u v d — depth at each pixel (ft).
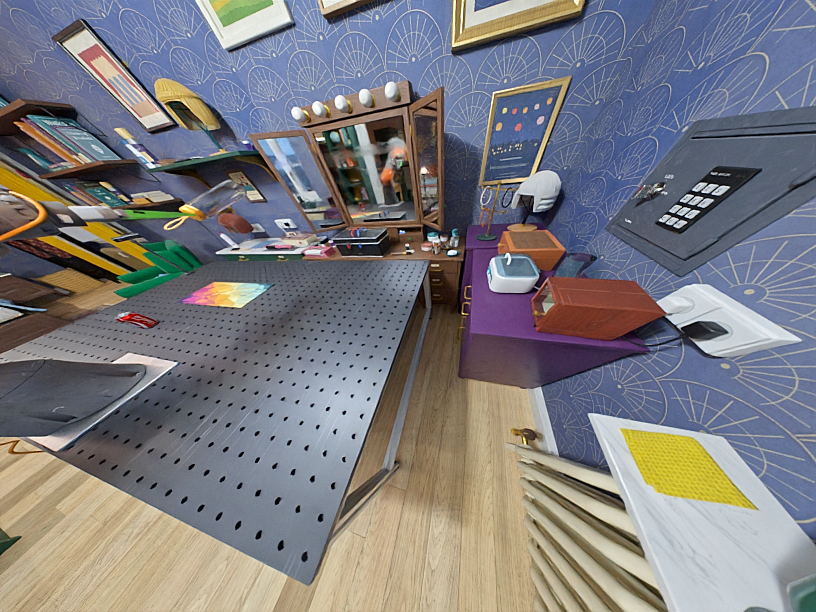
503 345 1.961
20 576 2.448
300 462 1.301
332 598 2.066
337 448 1.341
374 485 1.860
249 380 1.884
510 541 2.229
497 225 4.069
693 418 1.192
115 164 4.398
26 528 2.813
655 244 1.547
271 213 5.259
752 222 1.042
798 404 0.845
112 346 2.578
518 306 1.982
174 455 1.424
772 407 0.911
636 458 1.009
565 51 2.224
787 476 0.849
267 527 1.076
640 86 1.935
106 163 4.277
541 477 1.783
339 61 2.634
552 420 2.716
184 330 2.683
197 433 1.533
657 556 0.786
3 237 0.989
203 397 1.790
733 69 1.219
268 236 6.121
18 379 1.475
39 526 2.814
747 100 1.136
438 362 4.256
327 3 2.223
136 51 2.957
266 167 4.063
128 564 2.424
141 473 1.356
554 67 2.333
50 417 1.626
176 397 1.824
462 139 3.092
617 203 2.037
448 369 4.091
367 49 2.497
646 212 1.660
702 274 1.241
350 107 2.800
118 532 2.668
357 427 1.434
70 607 2.214
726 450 1.010
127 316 2.615
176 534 2.588
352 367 1.867
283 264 4.261
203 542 2.500
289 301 2.980
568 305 1.288
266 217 5.425
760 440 0.933
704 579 0.736
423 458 2.935
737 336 0.981
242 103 3.258
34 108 3.650
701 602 0.702
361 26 2.353
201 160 3.600
